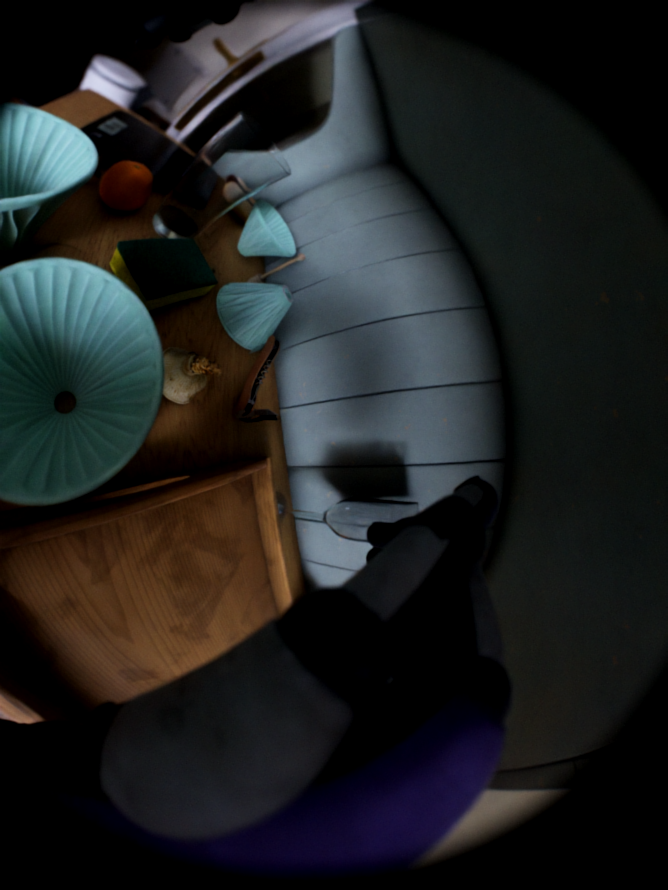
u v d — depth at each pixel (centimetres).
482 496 6.3
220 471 15.8
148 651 7.8
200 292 16.5
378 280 21.0
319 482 30.6
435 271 16.7
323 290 25.3
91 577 6.8
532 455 11.0
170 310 14.9
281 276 28.3
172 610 11.6
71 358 6.2
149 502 9.3
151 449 13.9
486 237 7.9
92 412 7.8
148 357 8.0
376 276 21.0
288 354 30.1
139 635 7.9
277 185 19.7
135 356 7.9
